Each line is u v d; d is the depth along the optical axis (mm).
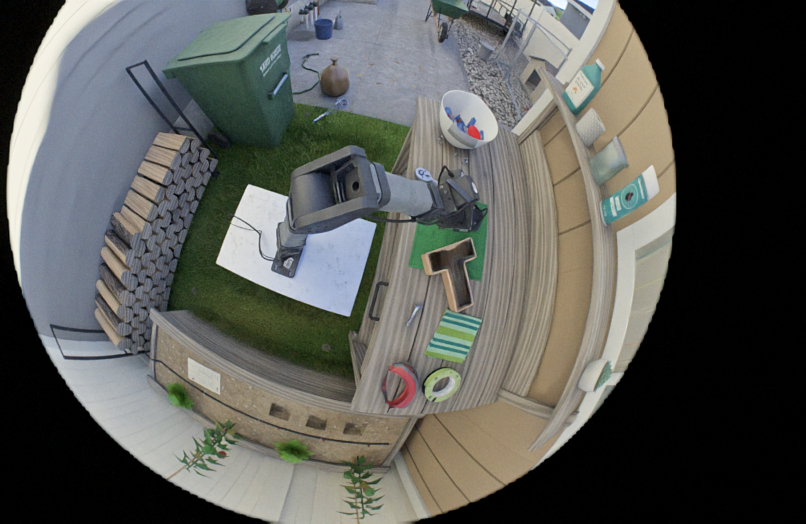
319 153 1721
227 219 1509
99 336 495
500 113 2039
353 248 632
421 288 542
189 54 855
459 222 489
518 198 651
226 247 622
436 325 496
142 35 666
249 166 1660
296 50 2388
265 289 1321
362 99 1993
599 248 188
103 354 411
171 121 1306
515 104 2031
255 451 489
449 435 412
